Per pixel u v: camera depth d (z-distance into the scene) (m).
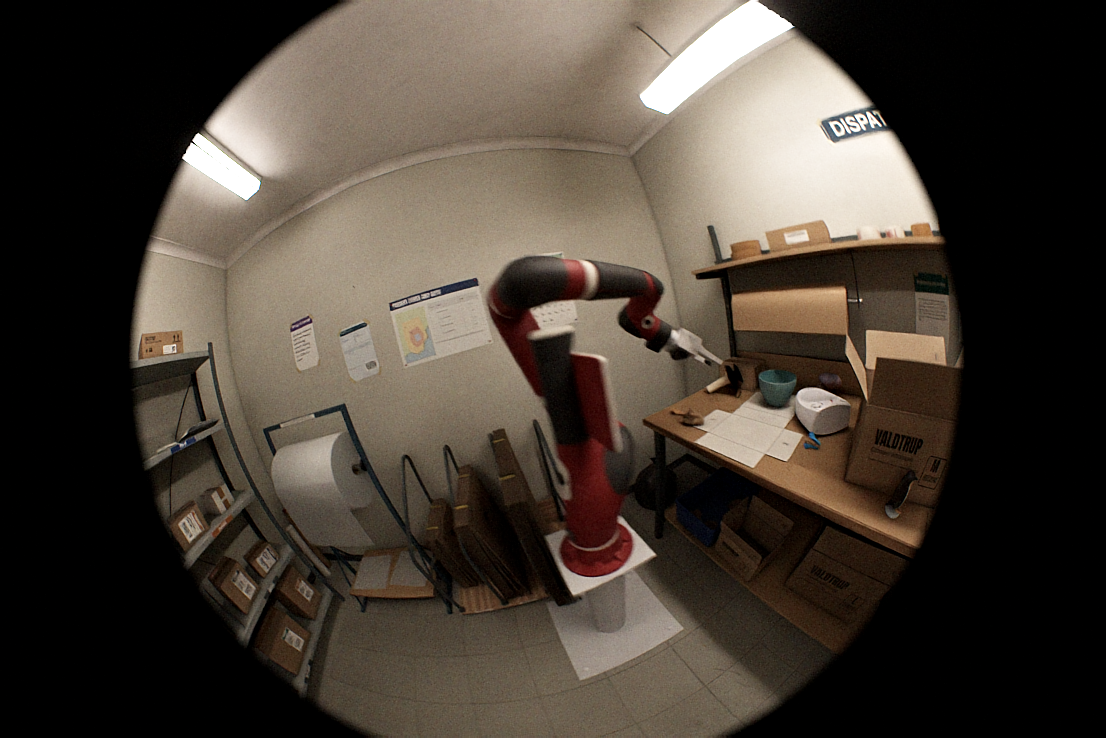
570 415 0.424
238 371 0.711
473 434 1.260
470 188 1.098
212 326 0.464
